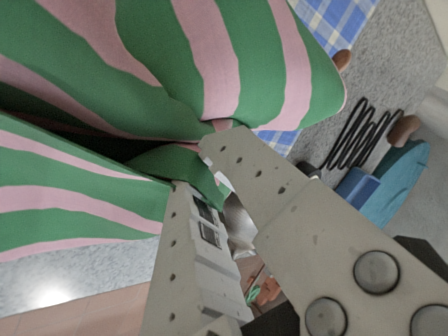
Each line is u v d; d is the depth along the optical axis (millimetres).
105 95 98
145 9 102
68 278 239
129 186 144
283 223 61
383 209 1977
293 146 343
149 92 97
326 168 431
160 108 102
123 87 94
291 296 53
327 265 52
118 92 95
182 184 106
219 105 126
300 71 142
